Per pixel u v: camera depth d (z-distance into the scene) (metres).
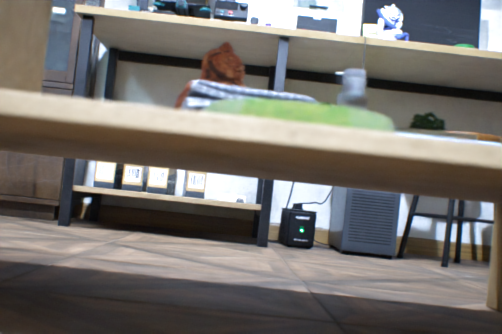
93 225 2.548
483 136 2.337
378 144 0.501
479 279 1.945
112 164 2.517
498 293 1.255
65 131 0.599
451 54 2.361
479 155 0.503
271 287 1.257
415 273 1.916
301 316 0.965
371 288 1.419
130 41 2.702
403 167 0.601
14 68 0.747
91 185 2.912
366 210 2.393
